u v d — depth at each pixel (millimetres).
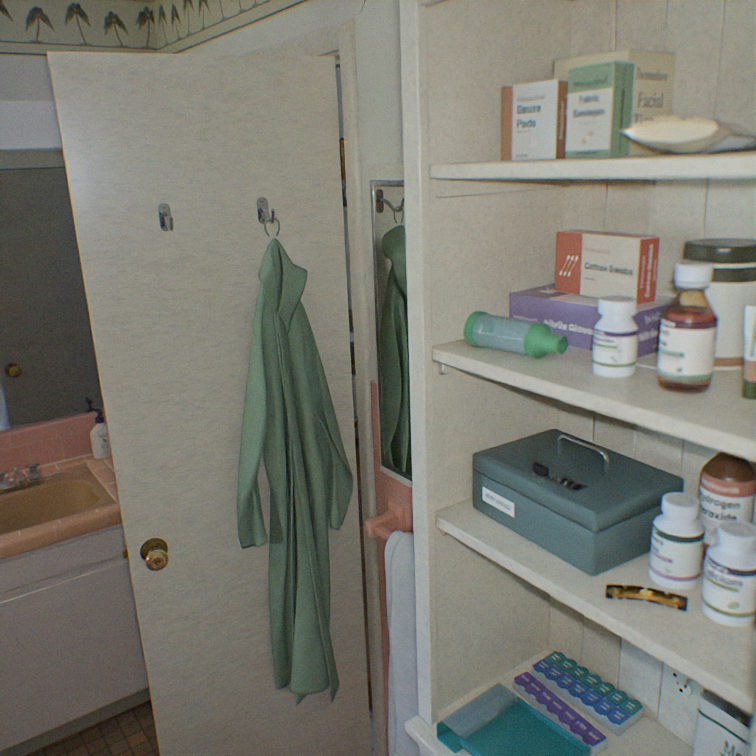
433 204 993
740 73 879
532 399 1203
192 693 1888
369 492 1879
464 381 1103
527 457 1082
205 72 1516
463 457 1139
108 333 1570
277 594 1813
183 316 1627
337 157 1681
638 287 949
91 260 1518
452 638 1222
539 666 1310
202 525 1778
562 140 923
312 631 1794
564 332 1011
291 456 1656
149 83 1477
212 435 1728
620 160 717
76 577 2211
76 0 2330
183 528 1759
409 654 1633
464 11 951
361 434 1857
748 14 858
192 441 1712
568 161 769
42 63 2316
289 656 1965
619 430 1141
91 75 1431
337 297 1771
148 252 1561
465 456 1141
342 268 1757
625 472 1017
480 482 1100
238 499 1691
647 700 1207
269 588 1849
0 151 2211
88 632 2270
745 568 800
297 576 1764
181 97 1509
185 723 1902
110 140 1475
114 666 2348
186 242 1589
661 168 682
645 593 875
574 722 1178
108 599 2284
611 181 1061
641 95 907
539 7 1023
